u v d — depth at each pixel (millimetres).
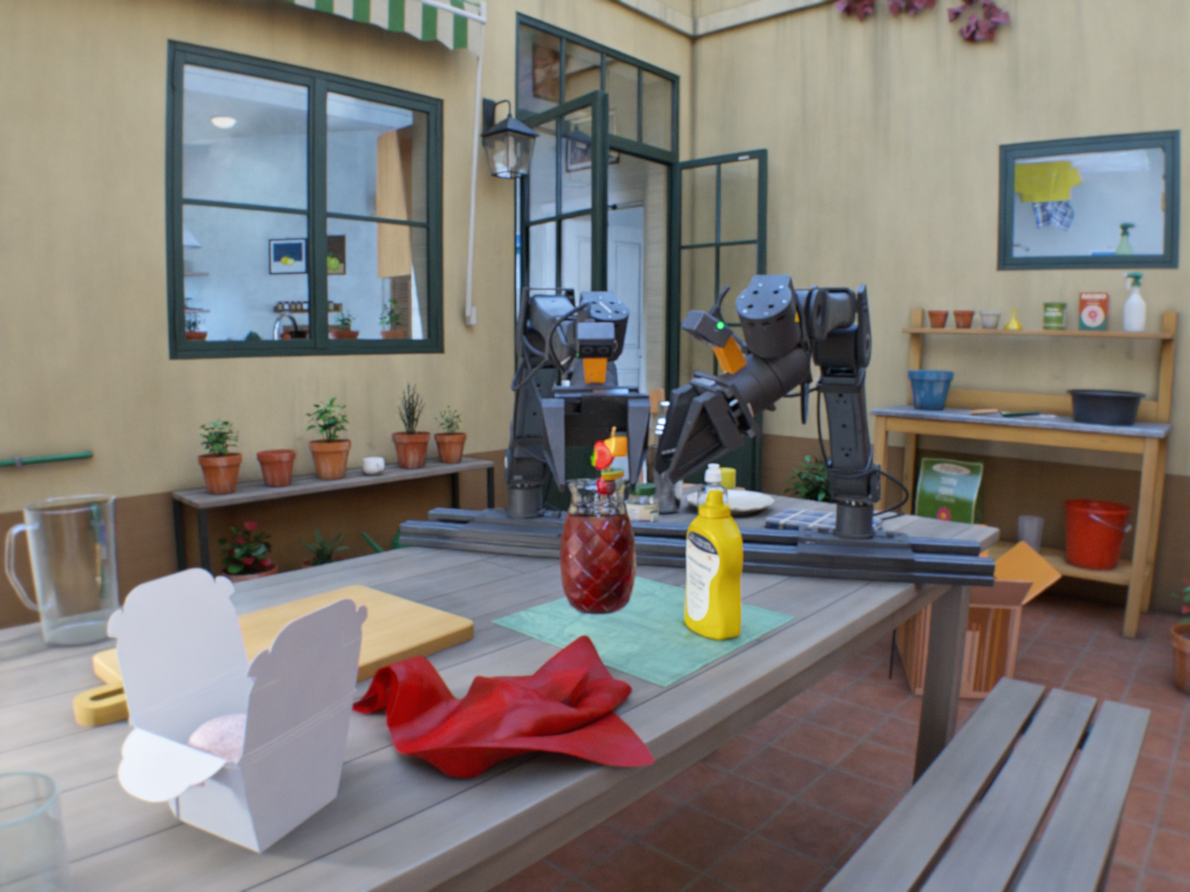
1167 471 3152
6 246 2197
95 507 2441
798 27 4111
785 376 875
